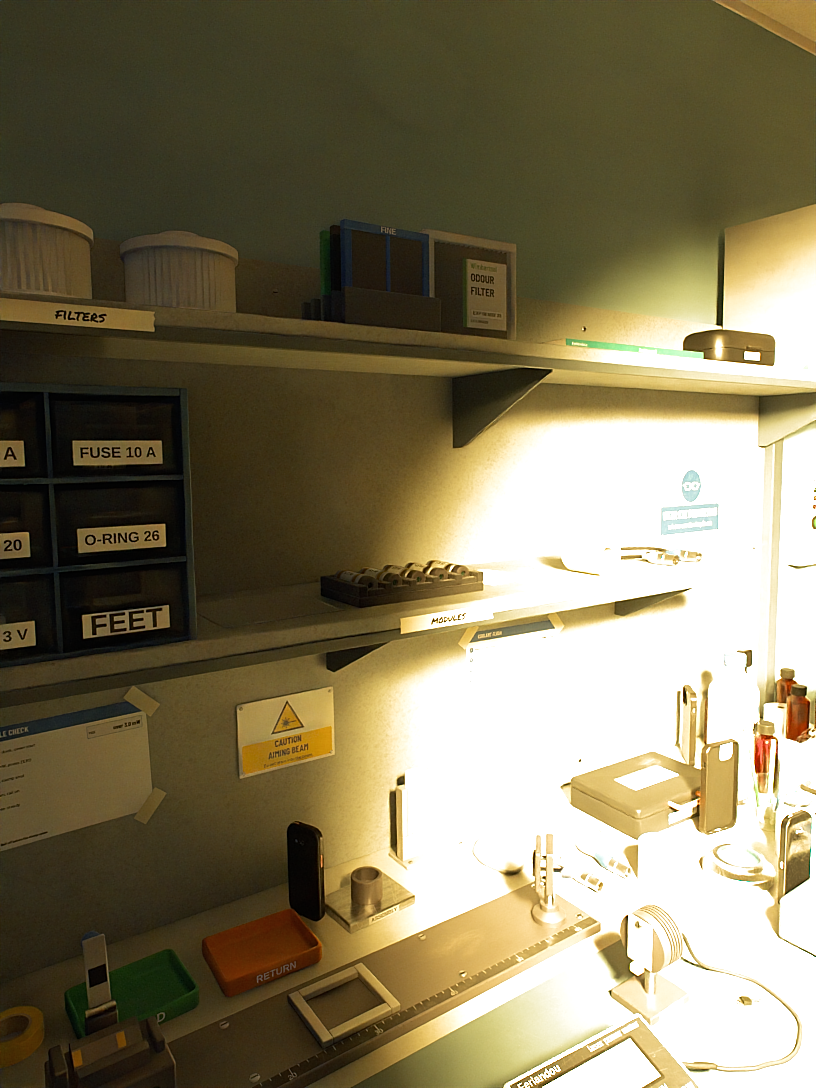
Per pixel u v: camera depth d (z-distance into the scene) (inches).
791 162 68.56
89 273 29.16
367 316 34.21
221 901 40.92
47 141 34.85
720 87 62.06
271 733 41.79
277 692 41.91
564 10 51.95
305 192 42.22
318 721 43.41
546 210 52.36
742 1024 32.03
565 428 52.87
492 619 37.28
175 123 38.00
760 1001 33.17
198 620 32.94
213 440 38.84
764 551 67.49
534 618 52.53
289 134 41.44
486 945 36.59
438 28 46.33
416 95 45.80
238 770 40.94
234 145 39.77
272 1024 31.63
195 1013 33.06
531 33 50.47
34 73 34.36
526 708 52.75
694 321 62.36
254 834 41.75
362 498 44.07
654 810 47.82
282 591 39.82
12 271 26.54
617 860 43.70
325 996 33.24
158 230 37.93
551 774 54.66
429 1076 29.53
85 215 35.98
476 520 48.98
